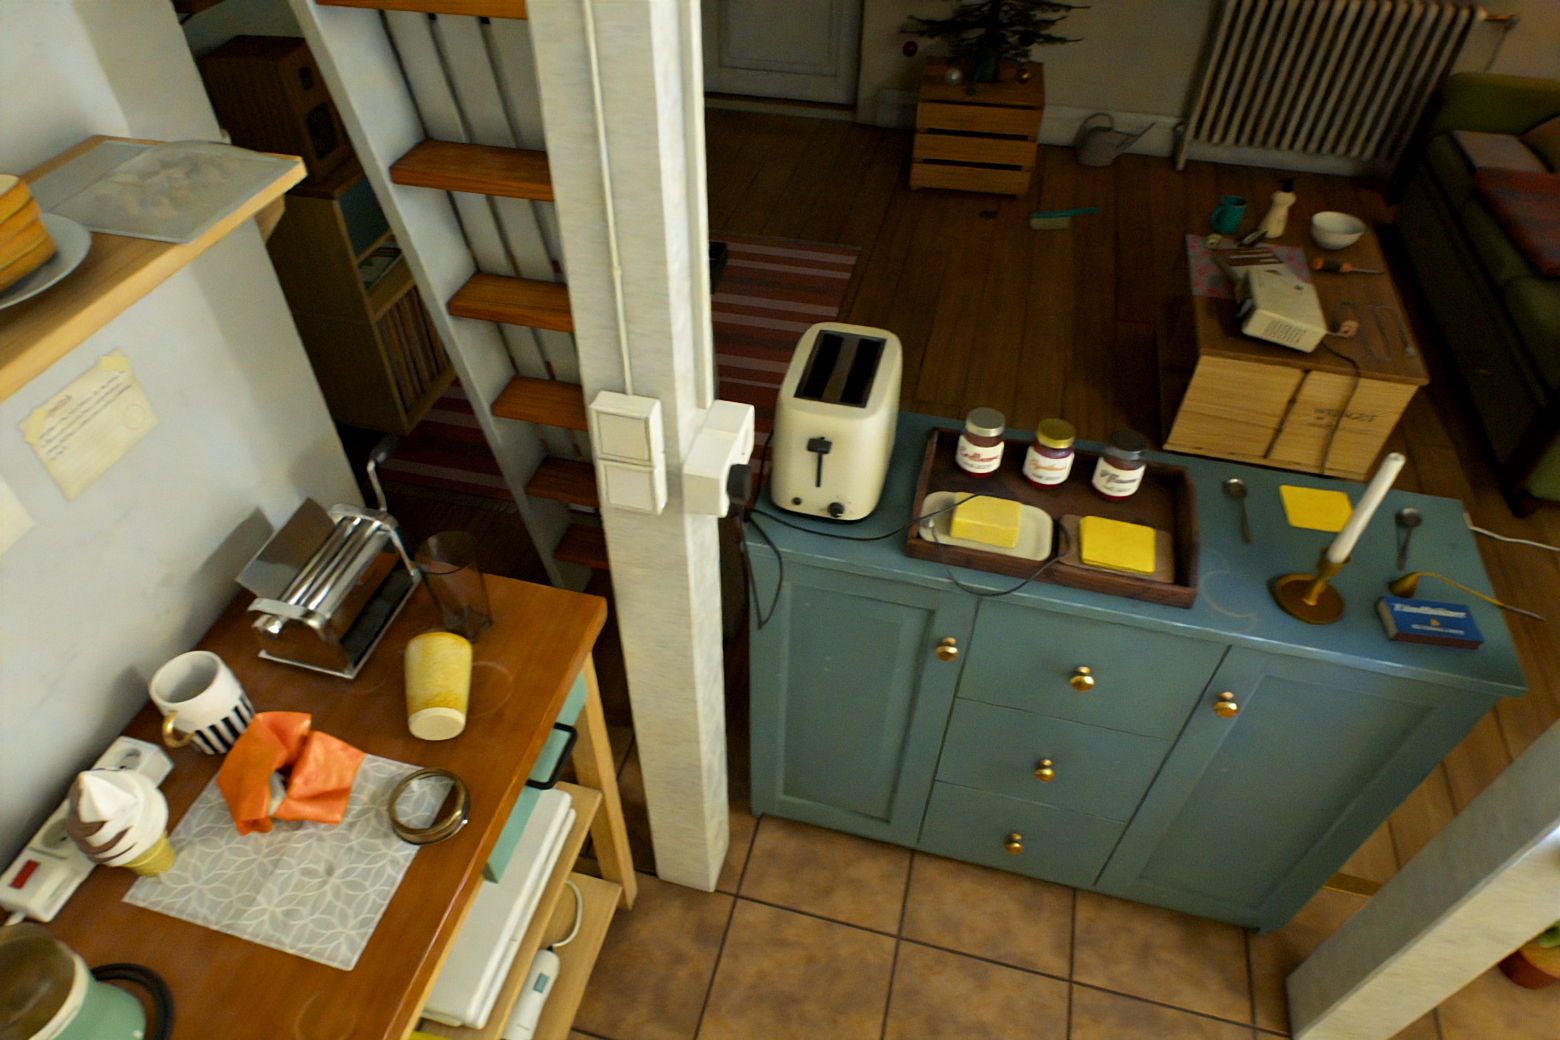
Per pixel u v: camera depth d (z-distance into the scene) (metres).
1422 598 1.328
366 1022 0.918
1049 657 1.432
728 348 3.282
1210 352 2.532
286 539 1.206
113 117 0.993
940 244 3.798
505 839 1.171
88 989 0.838
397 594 1.290
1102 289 3.551
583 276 0.975
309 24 1.187
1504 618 2.416
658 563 1.257
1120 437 1.421
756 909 1.906
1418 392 3.092
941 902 1.912
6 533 0.963
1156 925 1.874
